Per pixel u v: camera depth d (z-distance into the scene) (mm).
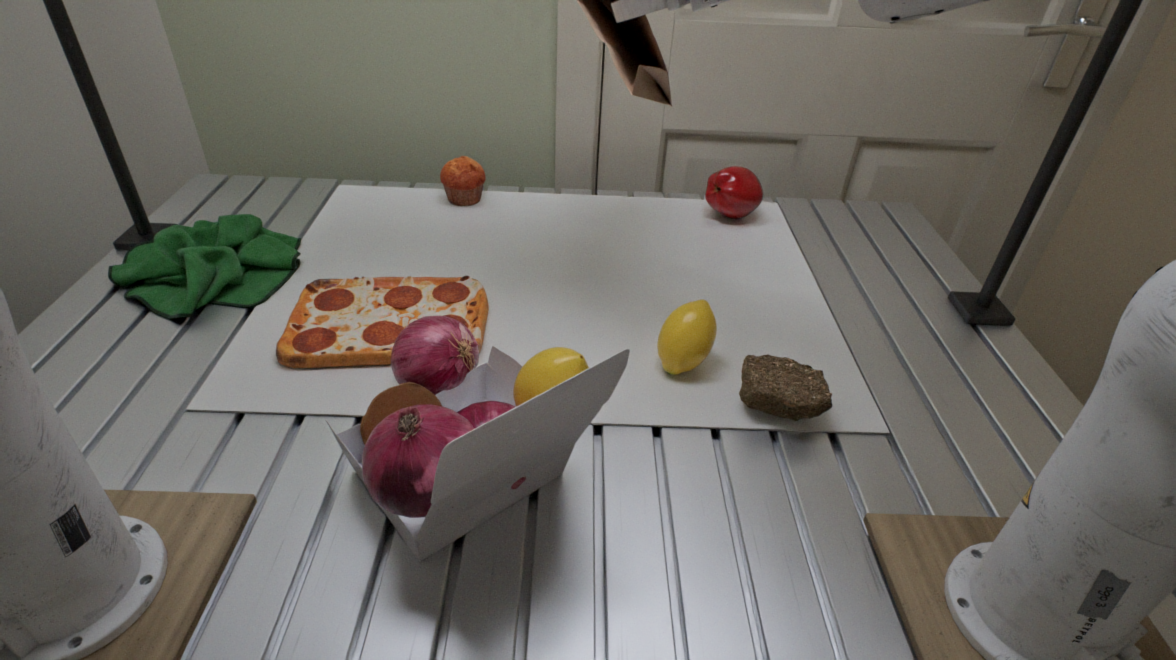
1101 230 1187
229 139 1203
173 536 552
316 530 585
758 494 627
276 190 1077
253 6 1070
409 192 1084
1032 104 1170
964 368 788
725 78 1142
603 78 1142
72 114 1112
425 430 484
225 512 572
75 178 1123
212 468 640
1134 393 381
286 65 1125
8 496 400
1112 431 395
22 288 1021
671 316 737
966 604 525
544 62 1123
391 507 493
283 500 599
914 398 743
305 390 708
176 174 1243
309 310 797
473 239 973
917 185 1266
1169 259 1051
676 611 543
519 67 1128
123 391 700
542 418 469
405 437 472
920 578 549
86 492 454
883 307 883
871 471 655
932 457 673
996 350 820
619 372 502
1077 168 1223
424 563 555
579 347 785
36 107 1037
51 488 423
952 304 895
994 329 854
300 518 585
